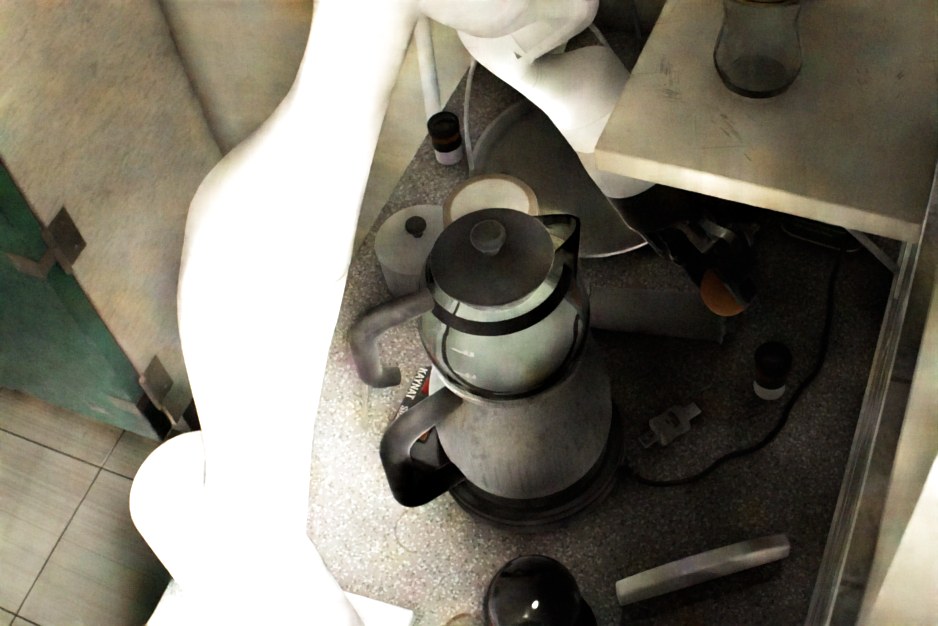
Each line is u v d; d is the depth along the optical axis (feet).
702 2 2.344
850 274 3.997
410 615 3.226
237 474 2.096
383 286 3.984
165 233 6.121
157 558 6.528
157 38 5.603
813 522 3.445
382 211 4.188
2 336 6.117
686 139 2.111
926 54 2.249
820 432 3.628
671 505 3.485
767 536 3.102
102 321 5.788
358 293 3.968
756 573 3.245
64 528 6.635
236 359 1.945
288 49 5.604
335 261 1.930
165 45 5.684
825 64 2.230
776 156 2.084
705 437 3.623
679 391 3.723
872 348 3.814
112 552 6.545
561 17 2.502
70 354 5.950
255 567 2.269
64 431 7.039
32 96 4.820
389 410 3.689
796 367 3.773
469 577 3.349
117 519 6.676
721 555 3.050
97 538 6.598
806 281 3.980
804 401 3.696
